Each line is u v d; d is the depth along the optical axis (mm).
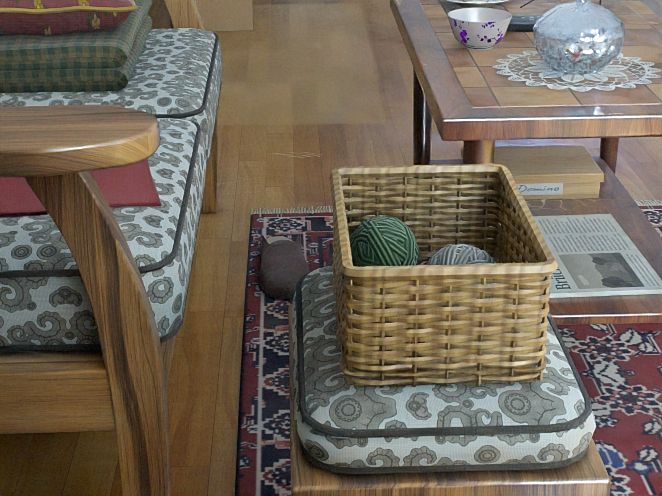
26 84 1970
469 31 1823
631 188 2734
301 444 1252
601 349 2022
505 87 1664
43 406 1388
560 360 1307
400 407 1216
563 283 1805
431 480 1213
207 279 2300
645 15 2063
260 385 1918
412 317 1200
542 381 1256
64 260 1381
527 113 1556
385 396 1227
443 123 1542
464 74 1727
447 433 1195
